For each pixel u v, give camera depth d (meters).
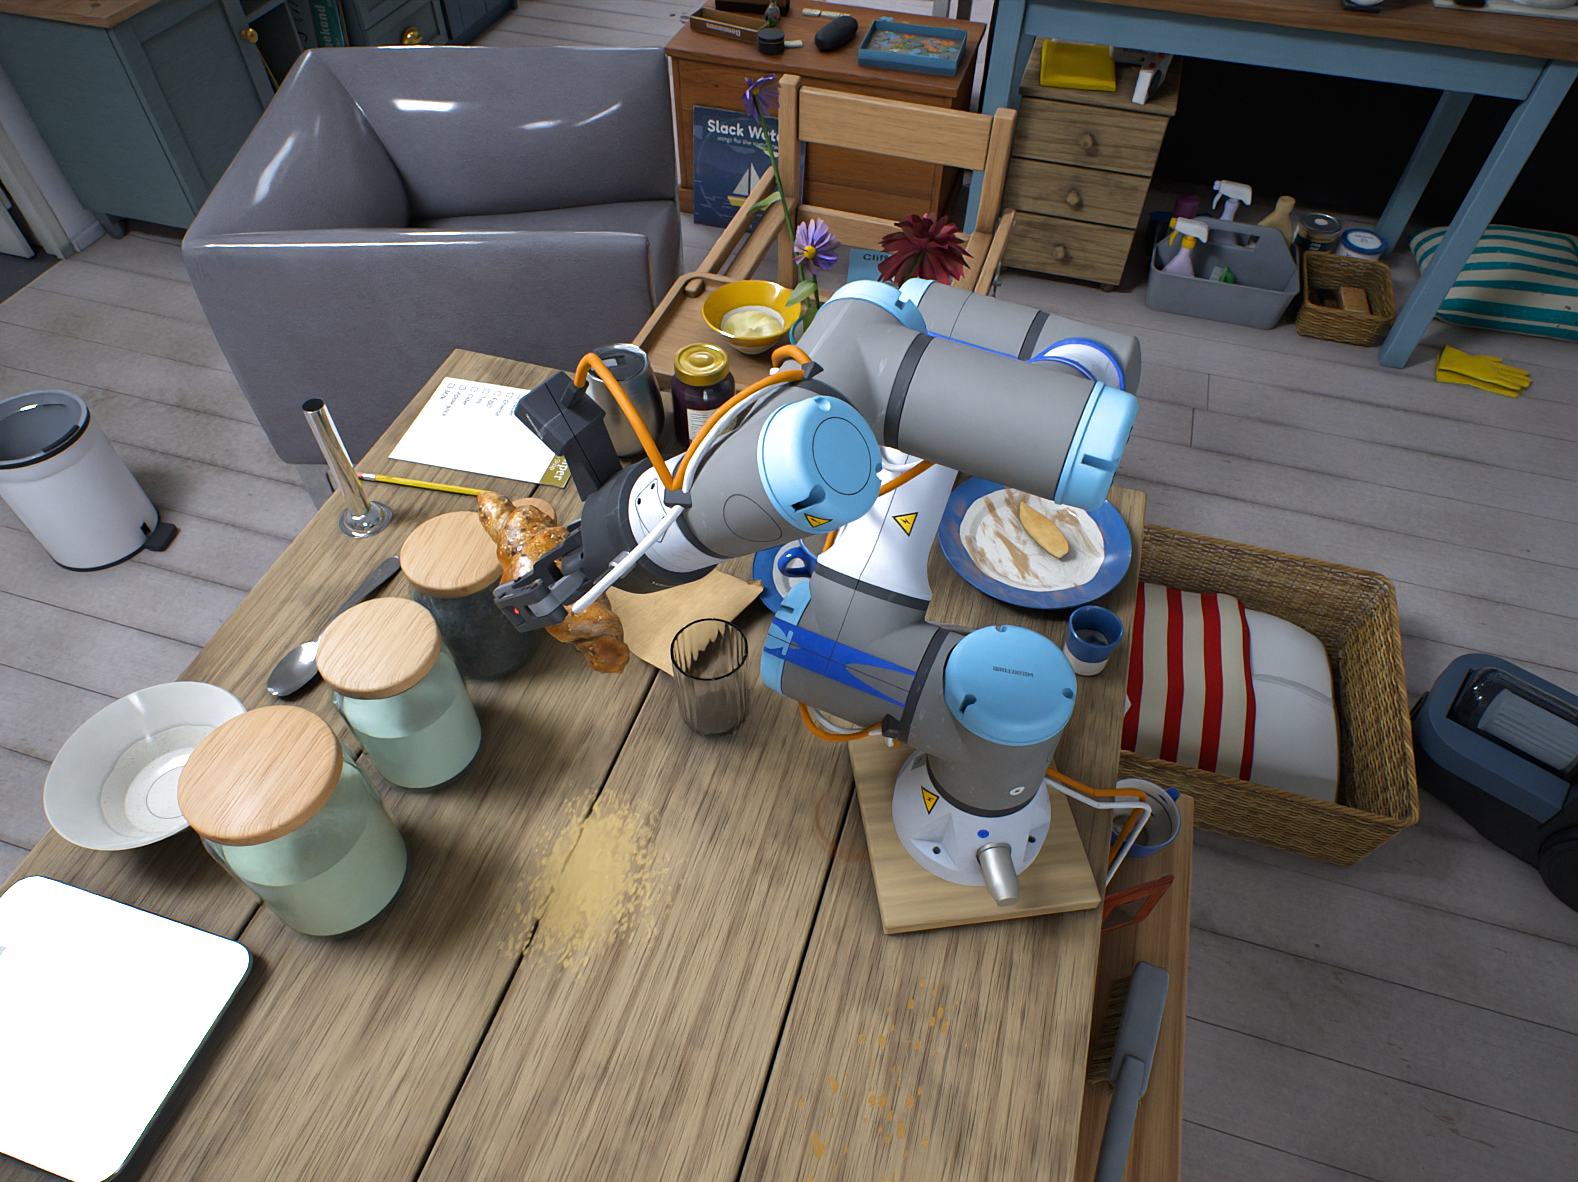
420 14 3.242
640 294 1.539
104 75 2.344
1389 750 1.614
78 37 2.285
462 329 1.566
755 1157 0.690
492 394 1.203
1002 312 0.690
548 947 0.781
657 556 0.547
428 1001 0.754
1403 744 1.573
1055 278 2.697
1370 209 2.834
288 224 1.581
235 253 1.462
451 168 1.902
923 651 0.703
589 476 0.569
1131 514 1.088
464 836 0.839
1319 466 2.236
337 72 1.866
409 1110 0.706
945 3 2.741
